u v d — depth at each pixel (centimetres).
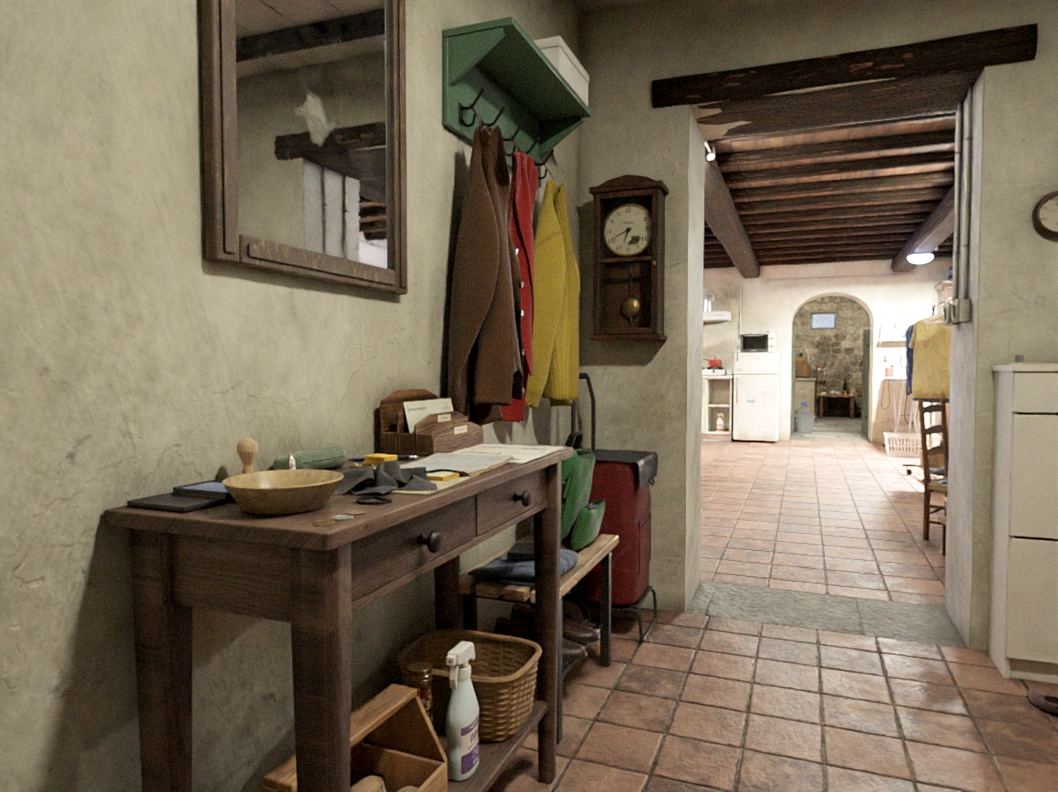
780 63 256.8
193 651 107.7
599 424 288.6
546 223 227.5
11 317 82.2
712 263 961.3
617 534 245.4
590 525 214.7
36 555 85.2
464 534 120.6
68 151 88.3
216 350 111.0
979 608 241.9
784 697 207.4
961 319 250.1
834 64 250.0
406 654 157.9
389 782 127.4
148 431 99.5
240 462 116.1
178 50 103.5
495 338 175.2
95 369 92.0
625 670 226.2
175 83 103.1
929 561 353.5
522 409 209.7
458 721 131.2
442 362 180.6
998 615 227.5
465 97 186.4
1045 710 198.6
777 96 261.1
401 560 101.7
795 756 176.0
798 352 1400.2
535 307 225.8
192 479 106.9
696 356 299.7
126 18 95.6
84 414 90.6
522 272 203.5
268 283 121.6
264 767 122.5
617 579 246.5
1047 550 213.2
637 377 282.1
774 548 379.6
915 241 696.8
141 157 98.0
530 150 220.1
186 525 87.6
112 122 93.9
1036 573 214.4
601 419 288.2
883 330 887.7
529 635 202.4
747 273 900.3
